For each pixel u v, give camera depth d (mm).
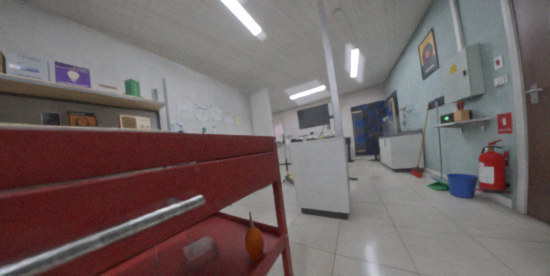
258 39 1972
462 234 805
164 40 1712
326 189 1297
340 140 1186
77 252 66
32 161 78
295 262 830
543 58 664
